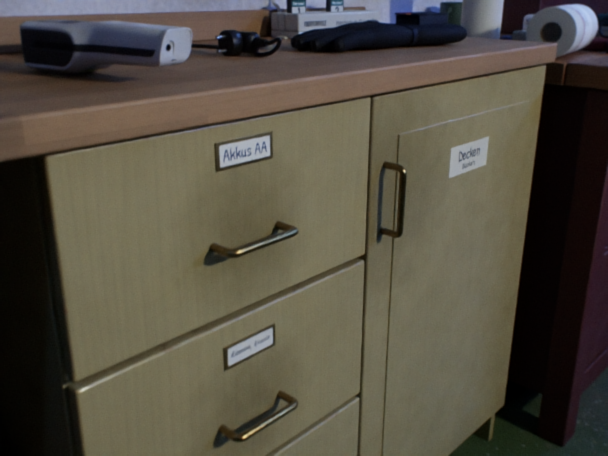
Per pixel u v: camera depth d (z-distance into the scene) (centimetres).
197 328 77.4
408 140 97.2
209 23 120.1
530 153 129.9
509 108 118.3
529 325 154.0
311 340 91.9
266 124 75.7
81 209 61.1
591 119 130.7
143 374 71.2
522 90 120.9
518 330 156.3
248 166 75.2
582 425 161.6
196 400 78.1
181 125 65.3
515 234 133.9
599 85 126.6
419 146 99.8
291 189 81.5
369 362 104.4
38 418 73.4
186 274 72.3
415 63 92.0
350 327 98.2
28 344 70.0
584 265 139.1
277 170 78.9
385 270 101.5
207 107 67.1
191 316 74.3
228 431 81.2
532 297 151.6
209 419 80.5
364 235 95.2
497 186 122.2
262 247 74.8
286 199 81.2
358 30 105.7
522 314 154.5
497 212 124.8
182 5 117.4
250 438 87.2
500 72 114.3
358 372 102.8
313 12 129.6
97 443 68.9
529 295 152.0
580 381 151.5
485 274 127.4
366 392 105.9
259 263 80.4
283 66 86.2
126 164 63.5
